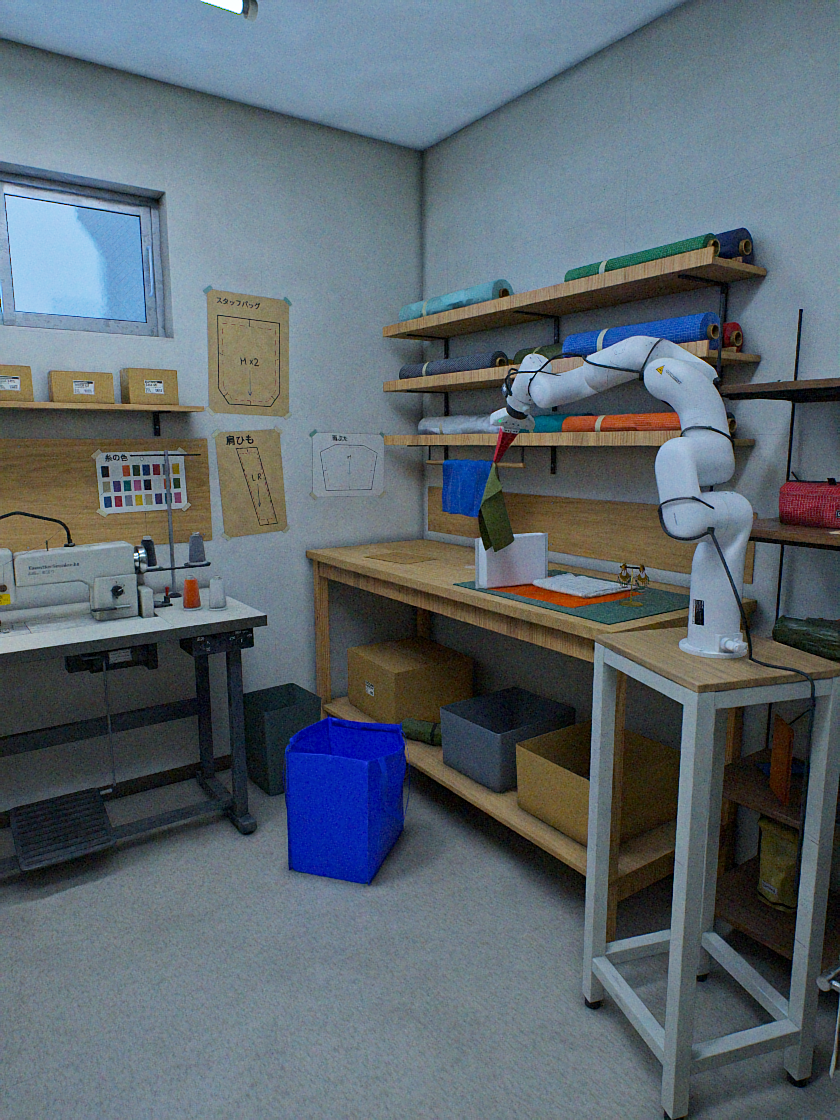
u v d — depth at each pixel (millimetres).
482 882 2173
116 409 2362
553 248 2519
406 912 2036
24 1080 1504
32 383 2364
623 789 1954
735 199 1968
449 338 3039
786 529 1626
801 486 1700
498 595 2080
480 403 2916
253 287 2736
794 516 1696
